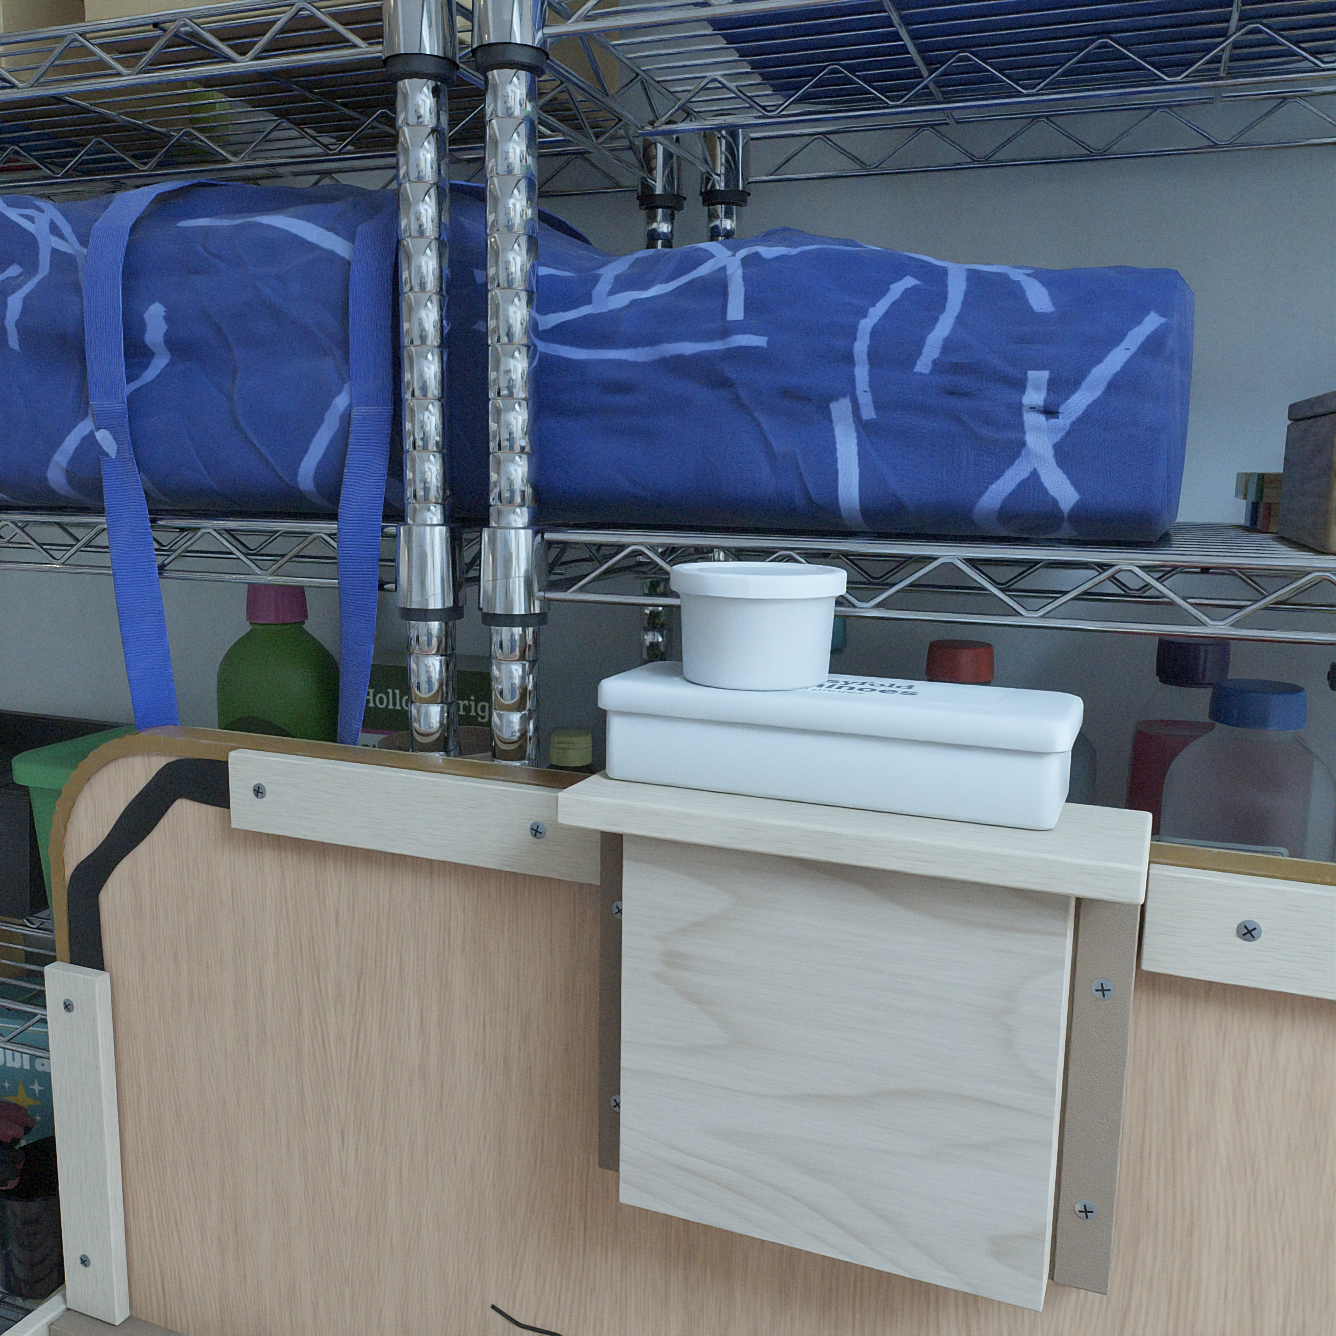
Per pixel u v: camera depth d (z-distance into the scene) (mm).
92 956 704
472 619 1071
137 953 692
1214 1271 490
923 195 888
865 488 560
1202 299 836
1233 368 835
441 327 609
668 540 586
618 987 546
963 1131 467
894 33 662
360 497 642
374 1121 644
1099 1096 471
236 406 664
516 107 573
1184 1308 496
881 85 744
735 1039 498
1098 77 723
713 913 494
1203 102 765
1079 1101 475
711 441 585
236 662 990
